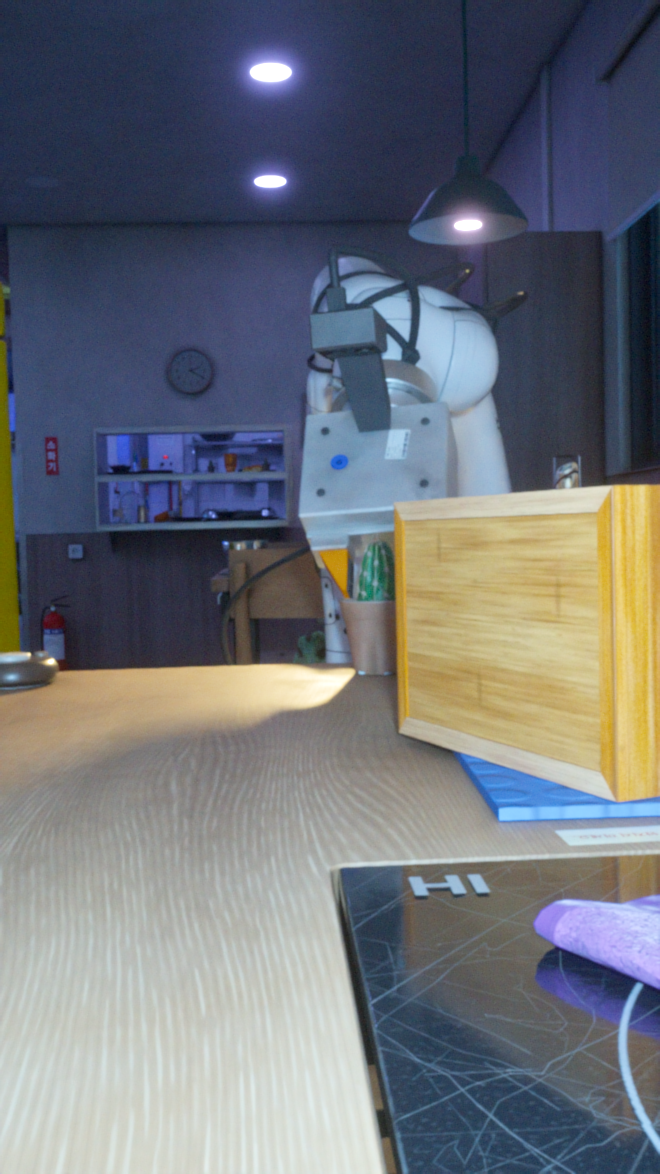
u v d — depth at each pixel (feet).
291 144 18.925
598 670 1.212
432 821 1.191
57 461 23.532
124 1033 0.700
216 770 1.479
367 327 2.300
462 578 1.461
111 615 23.742
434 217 9.074
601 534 1.194
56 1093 0.626
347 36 14.864
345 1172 0.541
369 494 2.515
